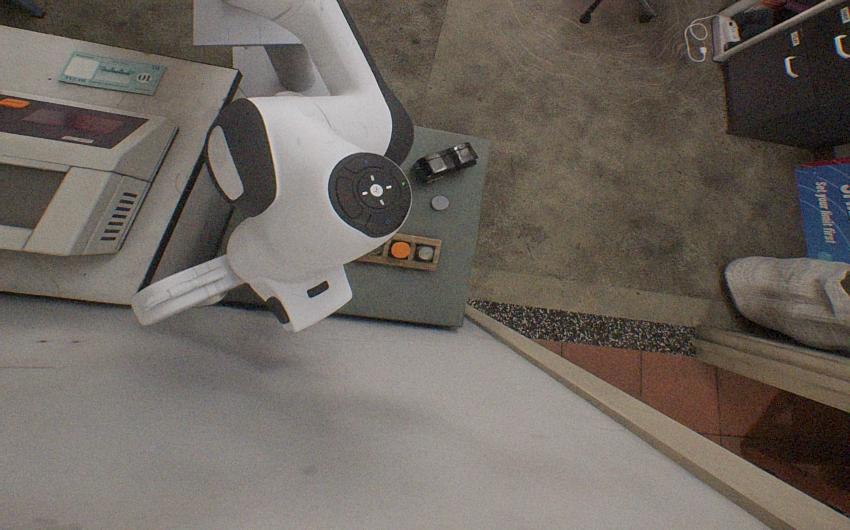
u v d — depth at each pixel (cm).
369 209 26.1
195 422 28.4
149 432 26.3
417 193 80.6
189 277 34.6
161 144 59.4
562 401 44.0
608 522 23.6
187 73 68.1
